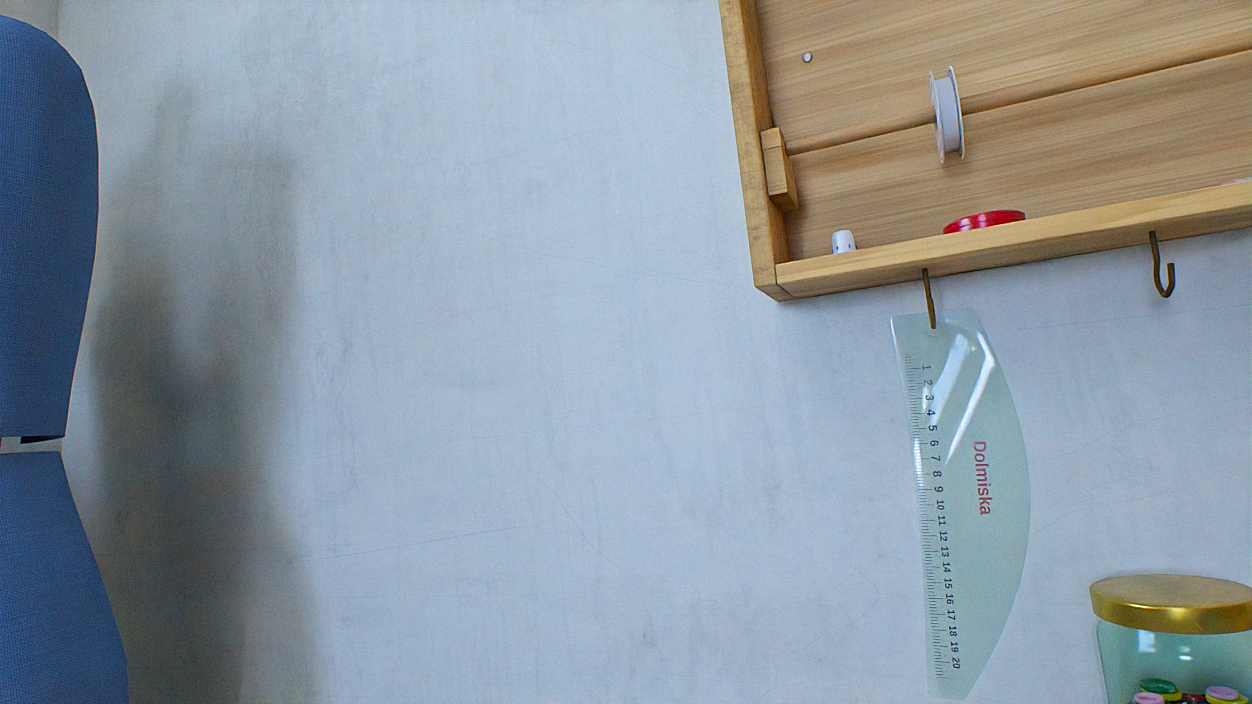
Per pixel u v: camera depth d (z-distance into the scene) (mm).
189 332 833
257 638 760
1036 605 496
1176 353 476
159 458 836
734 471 582
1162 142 482
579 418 637
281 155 798
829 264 482
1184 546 467
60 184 557
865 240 550
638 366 620
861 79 559
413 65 737
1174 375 476
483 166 695
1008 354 514
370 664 703
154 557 827
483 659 656
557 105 669
